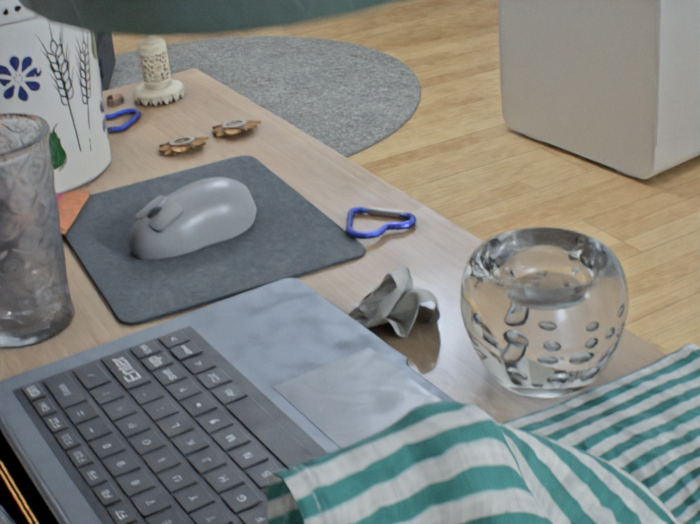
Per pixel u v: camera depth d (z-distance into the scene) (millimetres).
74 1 204
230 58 3661
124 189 903
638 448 539
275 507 313
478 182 2627
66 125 894
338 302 715
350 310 705
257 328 671
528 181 2608
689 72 2443
